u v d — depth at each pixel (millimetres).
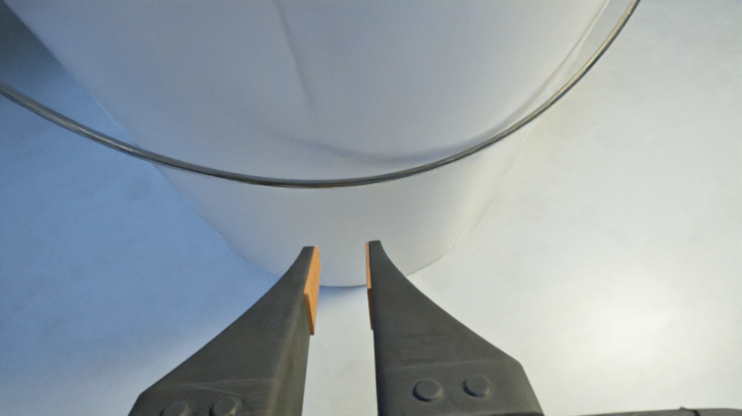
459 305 274
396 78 118
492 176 213
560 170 320
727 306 272
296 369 100
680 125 339
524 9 113
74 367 259
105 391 253
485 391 78
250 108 125
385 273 125
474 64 123
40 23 122
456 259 289
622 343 262
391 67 114
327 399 250
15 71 373
